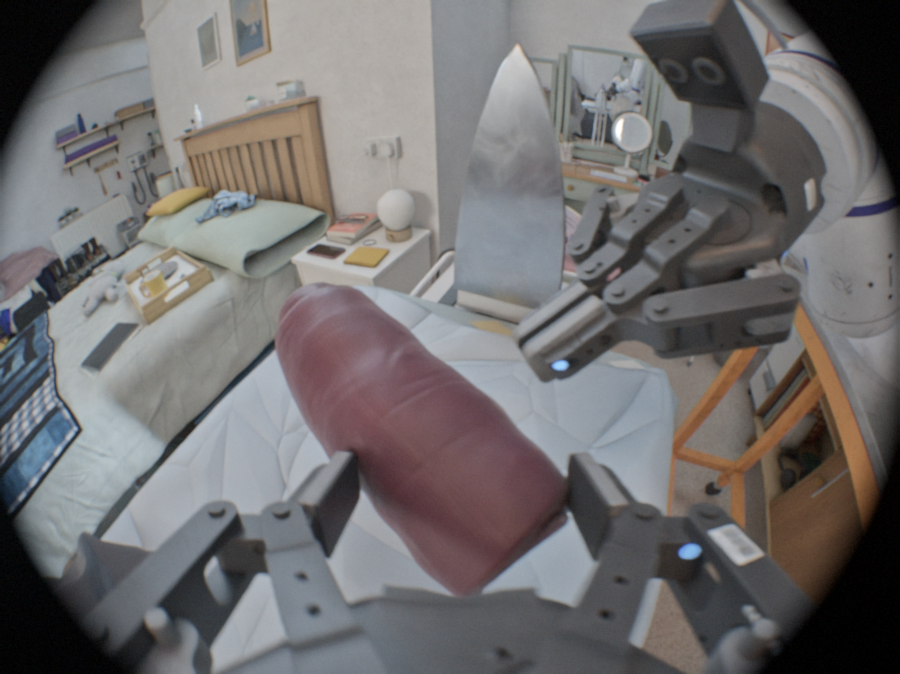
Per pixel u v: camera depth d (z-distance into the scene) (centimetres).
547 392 27.8
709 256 9.7
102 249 224.0
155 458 81.4
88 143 181.0
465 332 34.1
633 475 20.2
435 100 98.3
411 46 87.1
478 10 100.7
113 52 156.6
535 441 24.1
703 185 11.6
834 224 11.2
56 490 47.0
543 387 28.2
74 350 78.2
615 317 11.4
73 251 193.4
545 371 13.0
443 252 51.3
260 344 122.7
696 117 9.7
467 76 112.1
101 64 152.1
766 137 7.8
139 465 75.7
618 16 105.6
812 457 73.5
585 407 26.2
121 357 75.1
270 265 121.8
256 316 119.0
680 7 6.0
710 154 10.3
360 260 108.2
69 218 185.1
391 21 82.9
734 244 9.0
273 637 12.6
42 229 163.1
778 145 7.5
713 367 138.0
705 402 71.2
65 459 51.8
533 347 12.4
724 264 9.4
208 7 96.2
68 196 181.1
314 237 138.6
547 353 12.4
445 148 115.2
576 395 27.3
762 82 6.2
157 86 148.1
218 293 103.7
